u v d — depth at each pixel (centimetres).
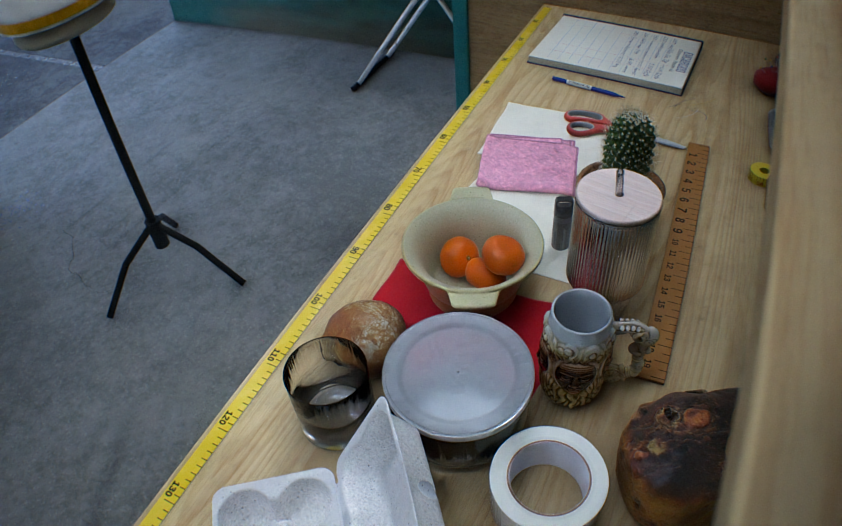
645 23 137.9
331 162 243.8
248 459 68.7
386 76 288.7
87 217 231.3
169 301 197.5
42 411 169.9
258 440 70.4
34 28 127.7
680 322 78.1
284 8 319.1
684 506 54.5
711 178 97.7
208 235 218.7
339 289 86.1
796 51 25.1
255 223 221.4
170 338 186.7
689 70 119.0
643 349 65.6
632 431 60.2
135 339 187.2
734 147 103.2
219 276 204.0
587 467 60.4
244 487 61.4
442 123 257.8
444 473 66.3
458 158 105.2
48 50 348.6
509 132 109.5
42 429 165.6
